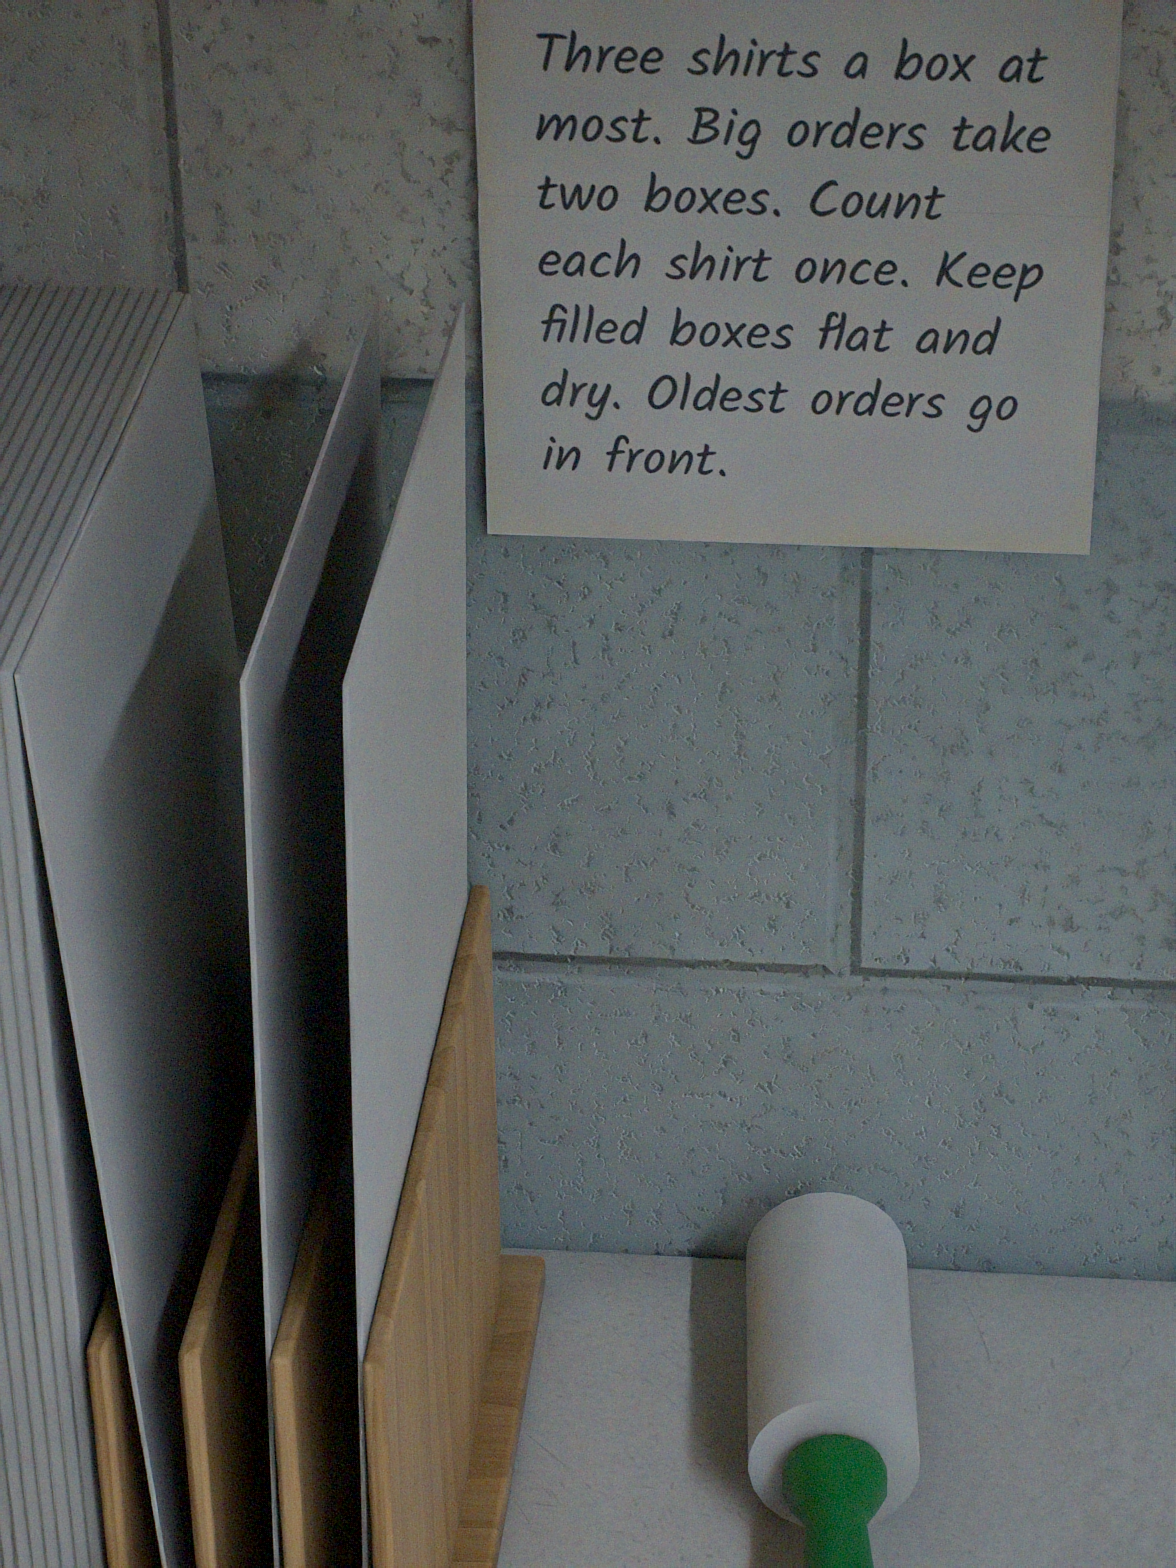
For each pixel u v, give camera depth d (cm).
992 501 115.8
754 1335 122.3
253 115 112.6
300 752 99.9
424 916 108.4
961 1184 129.7
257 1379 110.0
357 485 107.2
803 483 116.1
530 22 109.5
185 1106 108.2
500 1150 130.9
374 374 109.2
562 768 122.9
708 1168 130.4
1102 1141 128.3
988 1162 129.2
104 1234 104.1
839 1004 126.5
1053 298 112.2
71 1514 104.8
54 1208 99.5
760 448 115.6
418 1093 109.6
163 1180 105.5
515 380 115.3
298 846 100.5
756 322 113.6
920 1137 128.9
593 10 109.1
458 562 111.4
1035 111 109.4
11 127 113.5
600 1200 131.6
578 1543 119.6
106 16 111.4
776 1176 130.3
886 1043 127.1
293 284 115.2
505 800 123.7
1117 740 120.4
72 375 105.0
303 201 113.8
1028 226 111.2
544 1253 131.7
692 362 114.4
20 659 92.0
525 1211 132.1
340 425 103.3
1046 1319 128.4
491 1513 119.0
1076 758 120.9
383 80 111.6
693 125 110.6
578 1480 122.0
